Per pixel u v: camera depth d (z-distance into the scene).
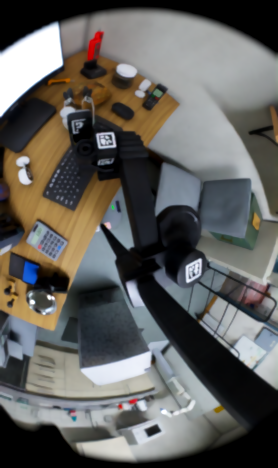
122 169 0.215
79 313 0.953
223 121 0.459
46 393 0.444
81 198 0.436
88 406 0.638
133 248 0.289
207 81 0.279
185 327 0.118
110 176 0.262
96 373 0.512
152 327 1.794
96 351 0.608
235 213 0.711
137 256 0.250
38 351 0.895
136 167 0.211
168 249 0.248
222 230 0.802
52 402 0.380
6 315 0.370
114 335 0.754
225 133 0.529
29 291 0.380
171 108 0.474
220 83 0.254
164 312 0.148
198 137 0.689
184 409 0.671
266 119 0.269
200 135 0.662
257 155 0.503
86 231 0.467
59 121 0.325
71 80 0.263
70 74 0.249
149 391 0.957
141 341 0.702
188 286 0.233
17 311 0.389
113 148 0.184
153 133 0.477
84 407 0.600
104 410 0.689
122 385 0.985
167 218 0.258
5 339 0.309
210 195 0.904
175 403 1.022
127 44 0.174
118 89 0.361
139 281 0.214
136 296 0.219
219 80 0.241
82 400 0.569
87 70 0.252
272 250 0.816
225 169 0.820
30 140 0.301
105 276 1.315
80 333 0.742
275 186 0.577
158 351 1.904
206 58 0.159
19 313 0.394
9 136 0.246
